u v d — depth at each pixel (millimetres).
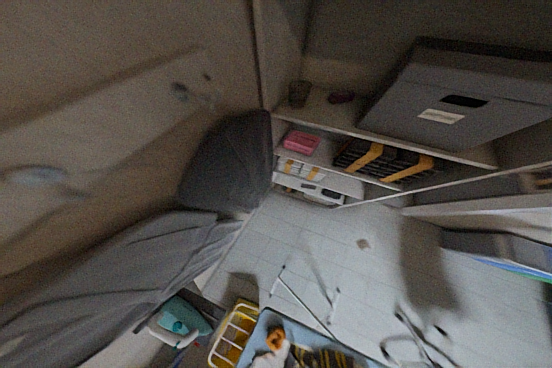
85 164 178
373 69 490
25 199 151
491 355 1133
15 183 141
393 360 1052
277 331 588
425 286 1359
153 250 281
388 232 1613
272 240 1559
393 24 383
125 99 179
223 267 1425
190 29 214
